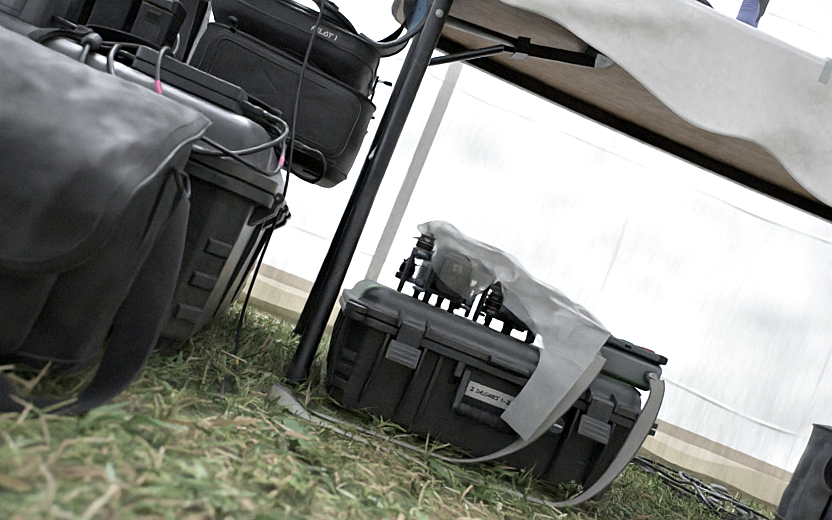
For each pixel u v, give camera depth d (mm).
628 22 1148
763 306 2015
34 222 611
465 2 1417
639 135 1723
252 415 857
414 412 1066
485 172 1890
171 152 700
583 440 1098
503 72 1670
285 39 1235
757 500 2022
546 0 1127
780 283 2021
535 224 1914
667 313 1976
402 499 761
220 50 1166
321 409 1031
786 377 2030
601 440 1065
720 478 2007
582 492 1104
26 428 578
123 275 710
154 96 746
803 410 2040
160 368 846
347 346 1065
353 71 1257
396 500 692
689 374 1989
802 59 1195
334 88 1202
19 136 619
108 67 887
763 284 2014
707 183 1983
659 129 1689
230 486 570
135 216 696
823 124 1207
